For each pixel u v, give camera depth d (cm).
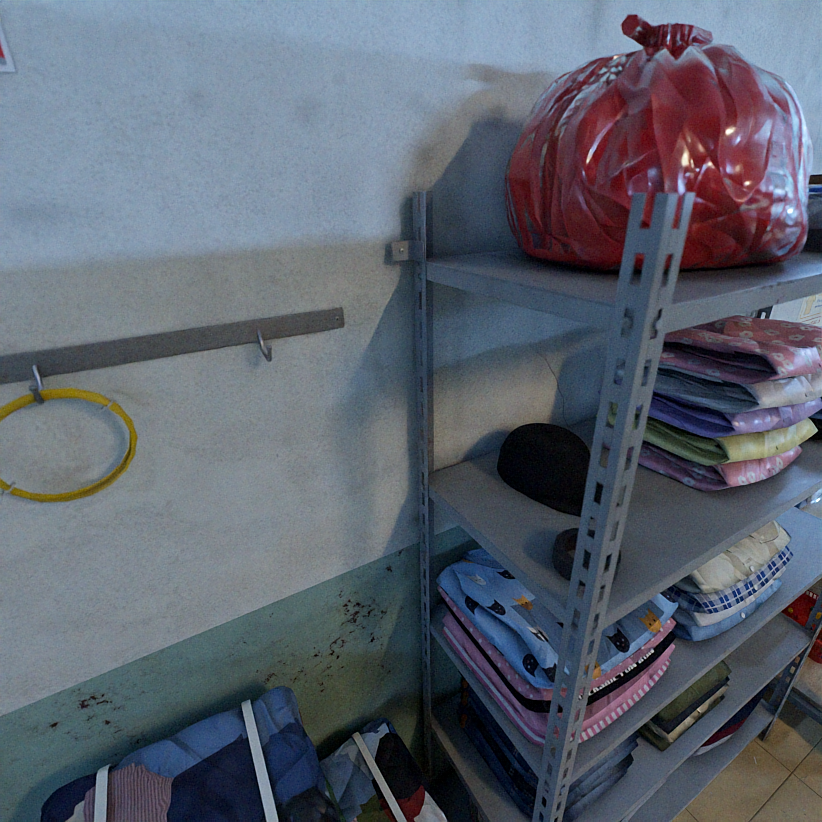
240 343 69.7
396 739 107.7
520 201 67.7
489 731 113.5
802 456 100.3
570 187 57.0
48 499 61.5
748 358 89.4
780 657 142.2
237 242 64.9
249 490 79.5
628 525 81.3
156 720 86.8
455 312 87.7
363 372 82.4
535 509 85.8
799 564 124.3
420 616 115.2
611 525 55.8
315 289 72.8
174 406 68.5
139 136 55.5
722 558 103.6
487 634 88.8
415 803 97.1
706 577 98.7
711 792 156.2
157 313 63.1
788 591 116.3
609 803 109.7
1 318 55.2
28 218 53.2
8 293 54.7
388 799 97.0
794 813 150.6
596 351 112.6
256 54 58.4
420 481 95.7
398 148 71.4
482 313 91.0
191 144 58.3
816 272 60.7
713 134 51.4
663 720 117.0
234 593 85.4
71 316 58.5
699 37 62.7
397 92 68.4
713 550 76.4
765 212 55.1
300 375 76.6
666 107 51.8
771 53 105.9
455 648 103.3
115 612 75.3
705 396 86.5
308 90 62.6
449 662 128.9
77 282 57.6
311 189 67.3
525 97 79.1
